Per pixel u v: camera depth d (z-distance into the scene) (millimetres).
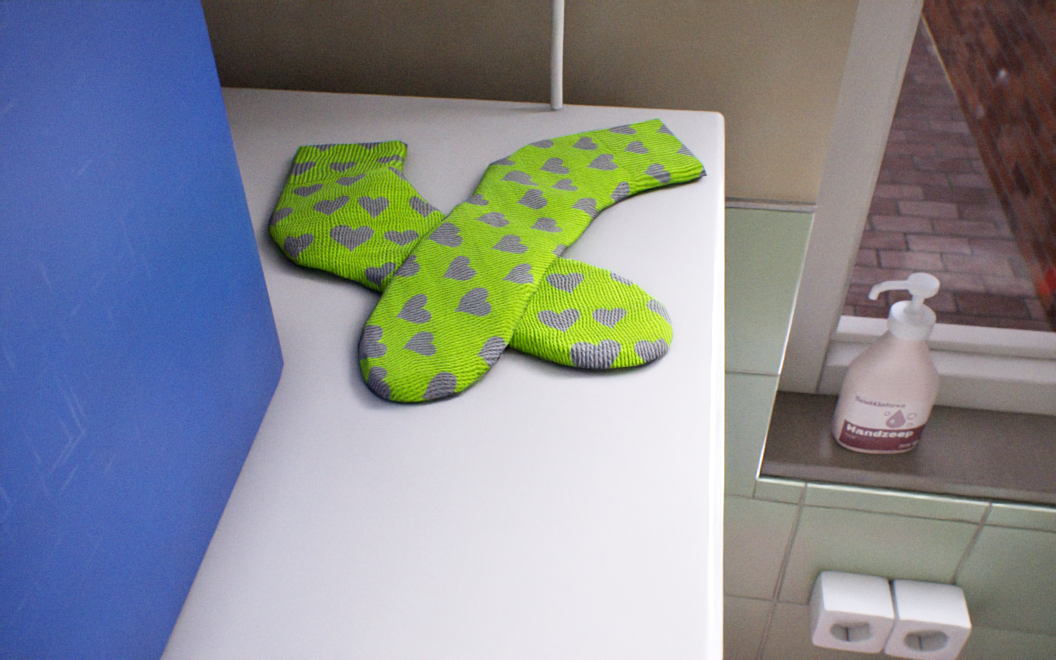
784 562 877
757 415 753
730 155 608
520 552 308
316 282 425
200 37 281
